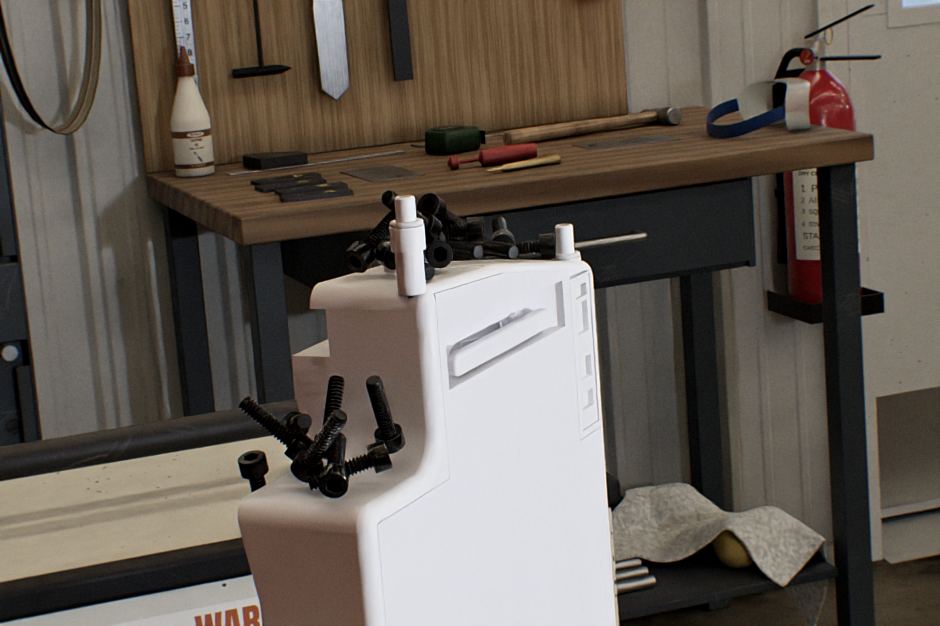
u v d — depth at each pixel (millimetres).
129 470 1550
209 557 1329
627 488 3987
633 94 3886
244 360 3692
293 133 3629
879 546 4202
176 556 1326
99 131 3565
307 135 3638
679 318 3990
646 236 3207
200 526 1401
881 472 4402
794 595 3684
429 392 606
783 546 3515
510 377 648
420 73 3691
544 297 681
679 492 3793
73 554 1365
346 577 578
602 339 3936
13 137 3518
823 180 3382
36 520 1445
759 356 4059
